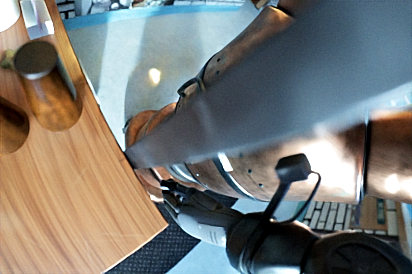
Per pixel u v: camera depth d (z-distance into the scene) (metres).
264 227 0.116
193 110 0.061
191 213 0.170
